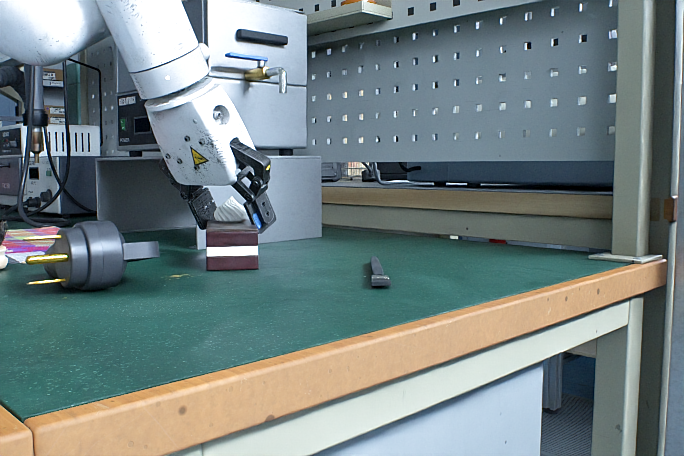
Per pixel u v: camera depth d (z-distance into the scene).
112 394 0.300
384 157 1.048
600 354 0.733
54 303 0.501
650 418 0.766
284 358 0.358
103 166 1.030
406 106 1.009
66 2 0.603
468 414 0.583
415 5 0.914
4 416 0.272
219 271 0.655
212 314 0.464
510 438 0.637
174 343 0.388
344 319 0.449
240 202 0.865
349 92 1.094
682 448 0.707
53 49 0.601
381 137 1.050
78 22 0.613
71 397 0.295
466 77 0.927
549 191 0.867
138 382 0.317
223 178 0.683
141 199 1.079
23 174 1.130
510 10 0.870
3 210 1.601
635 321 0.718
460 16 0.927
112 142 1.733
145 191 1.083
